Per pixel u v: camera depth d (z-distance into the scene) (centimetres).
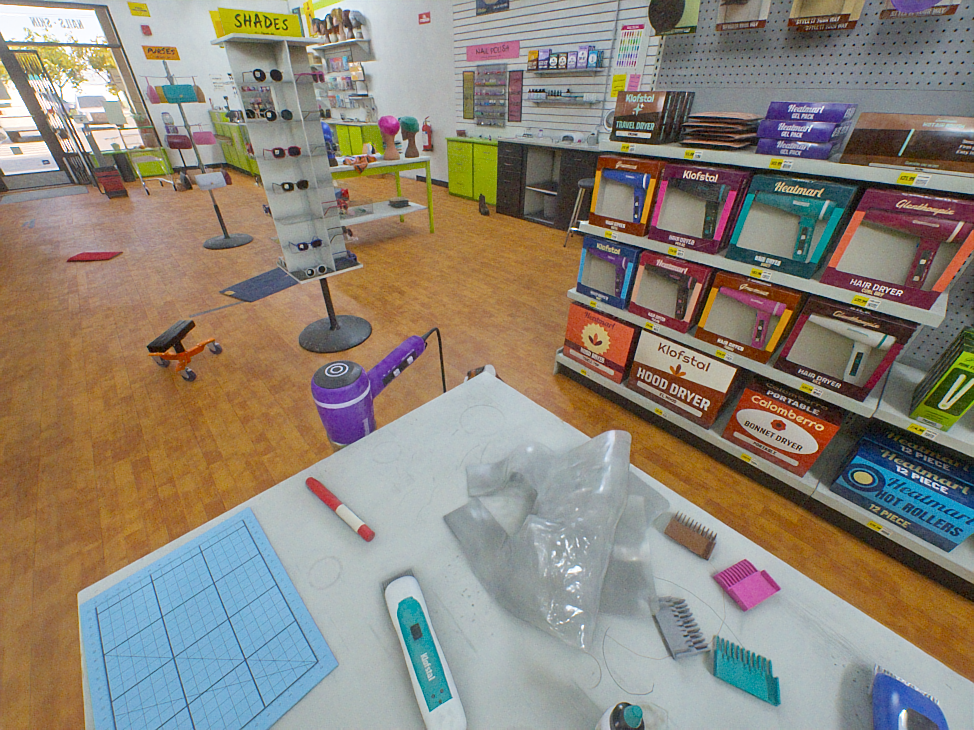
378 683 35.3
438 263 371.3
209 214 526.5
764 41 136.4
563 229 459.4
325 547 46.1
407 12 581.4
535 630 38.9
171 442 180.4
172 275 348.0
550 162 493.9
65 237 445.2
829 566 132.7
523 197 485.0
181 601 40.7
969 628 116.0
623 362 185.9
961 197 100.4
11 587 125.8
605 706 33.9
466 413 65.6
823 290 120.7
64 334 262.0
